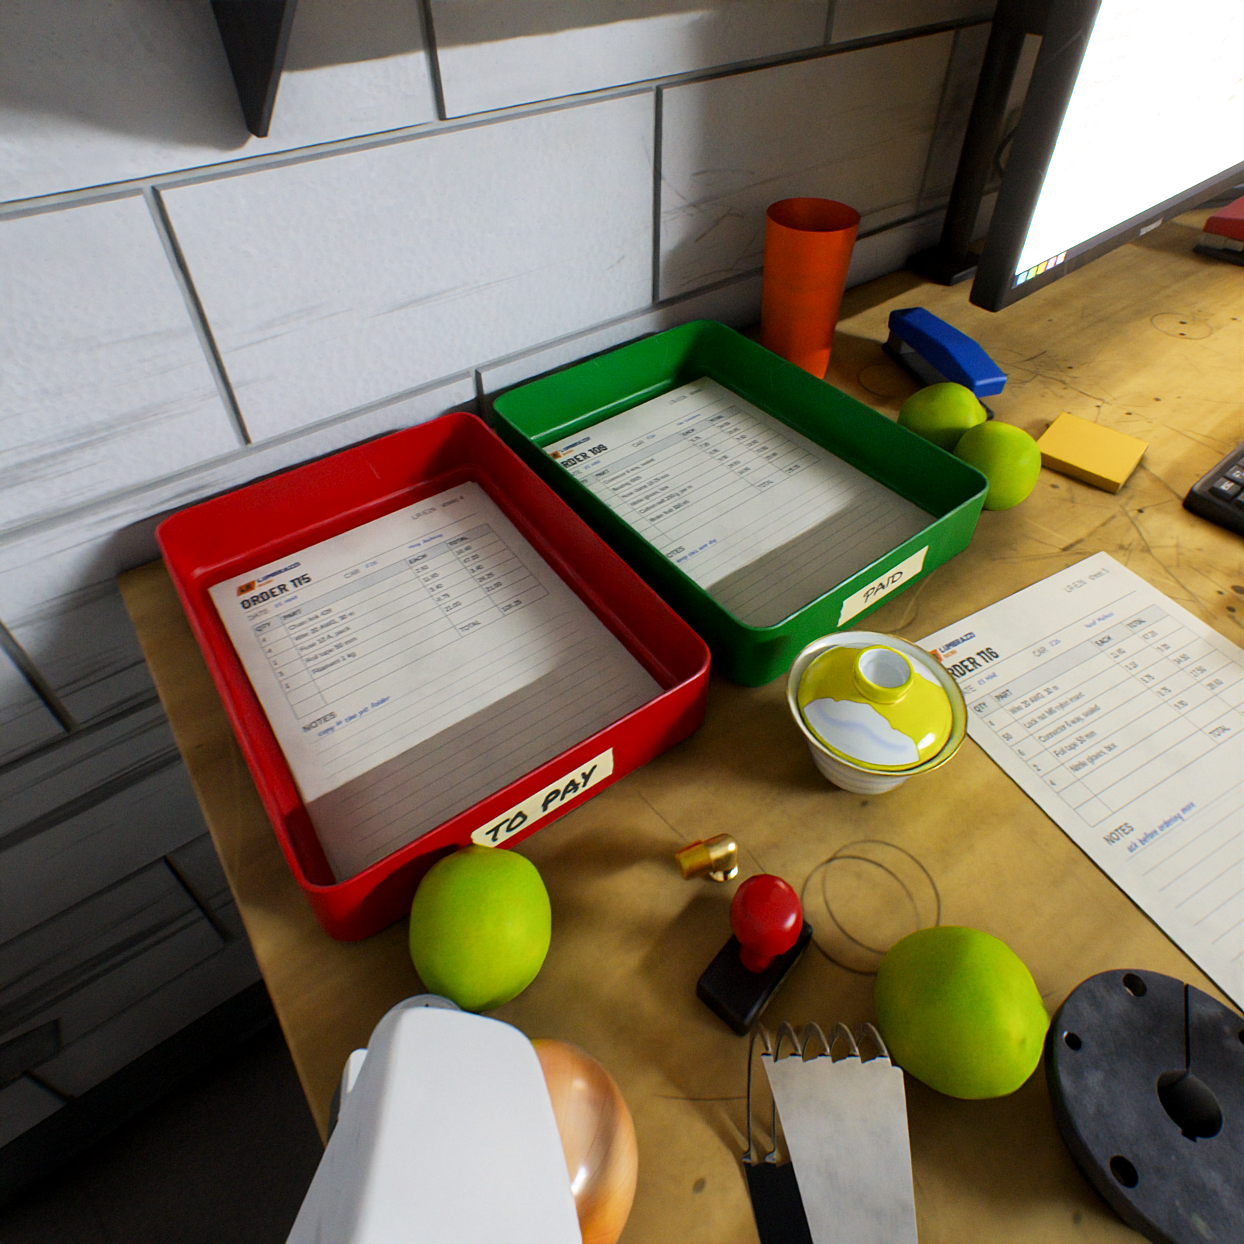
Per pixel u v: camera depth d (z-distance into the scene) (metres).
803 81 0.786
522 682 0.544
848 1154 0.275
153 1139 0.982
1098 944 0.427
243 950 0.968
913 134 0.921
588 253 0.741
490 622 0.584
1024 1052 0.341
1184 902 0.442
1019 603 0.604
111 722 0.702
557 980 0.413
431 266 0.656
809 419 0.752
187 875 0.858
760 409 0.777
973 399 0.698
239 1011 1.024
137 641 0.674
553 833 0.472
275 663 0.556
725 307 0.886
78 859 0.755
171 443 0.606
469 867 0.390
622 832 0.472
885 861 0.459
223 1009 1.002
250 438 0.641
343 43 0.537
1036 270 0.708
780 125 0.797
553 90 0.640
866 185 0.919
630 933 0.430
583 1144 0.305
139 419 0.583
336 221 0.593
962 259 1.009
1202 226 1.132
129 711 0.709
